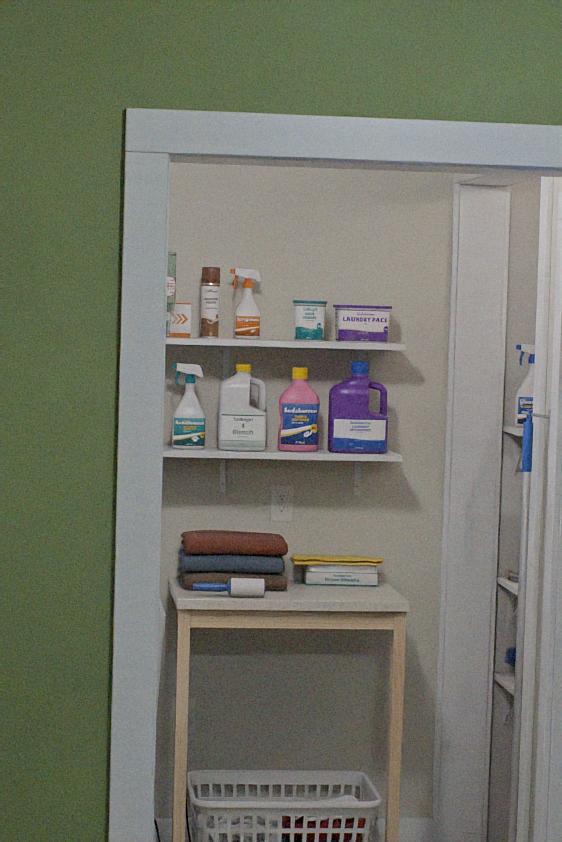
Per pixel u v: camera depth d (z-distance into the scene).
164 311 3.226
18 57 3.174
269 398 6.425
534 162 3.259
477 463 6.493
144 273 3.200
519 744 5.239
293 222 6.398
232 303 6.392
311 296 6.419
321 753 6.517
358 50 3.234
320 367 6.437
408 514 6.499
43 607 3.234
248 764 6.492
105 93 3.193
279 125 3.209
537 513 5.260
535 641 5.281
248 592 6.029
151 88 3.201
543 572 5.227
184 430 6.227
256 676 6.477
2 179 3.184
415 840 6.550
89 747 3.257
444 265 6.461
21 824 3.252
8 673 3.234
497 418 6.491
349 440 6.261
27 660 3.236
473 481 6.496
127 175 3.187
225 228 6.375
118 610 3.230
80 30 3.182
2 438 3.210
